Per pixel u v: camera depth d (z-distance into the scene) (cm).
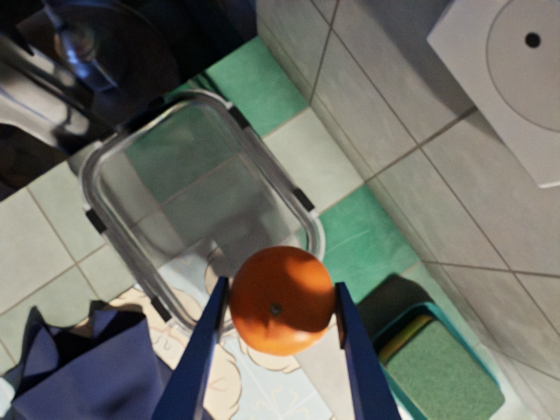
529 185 16.9
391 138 26.2
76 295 35.7
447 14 13.9
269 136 37.7
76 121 37.3
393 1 17.4
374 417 12.2
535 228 18.4
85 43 56.4
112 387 33.0
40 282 35.8
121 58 62.8
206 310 16.0
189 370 13.4
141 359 33.3
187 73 69.1
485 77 14.1
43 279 35.8
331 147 37.7
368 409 12.5
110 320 34.6
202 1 56.3
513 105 13.7
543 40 11.2
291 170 37.4
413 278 36.6
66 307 35.6
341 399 35.4
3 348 35.1
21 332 35.3
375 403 12.7
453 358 31.4
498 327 30.0
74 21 56.4
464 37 13.8
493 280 25.7
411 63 19.1
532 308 23.4
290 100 38.1
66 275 35.9
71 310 35.6
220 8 49.7
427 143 22.4
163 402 12.4
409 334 32.6
